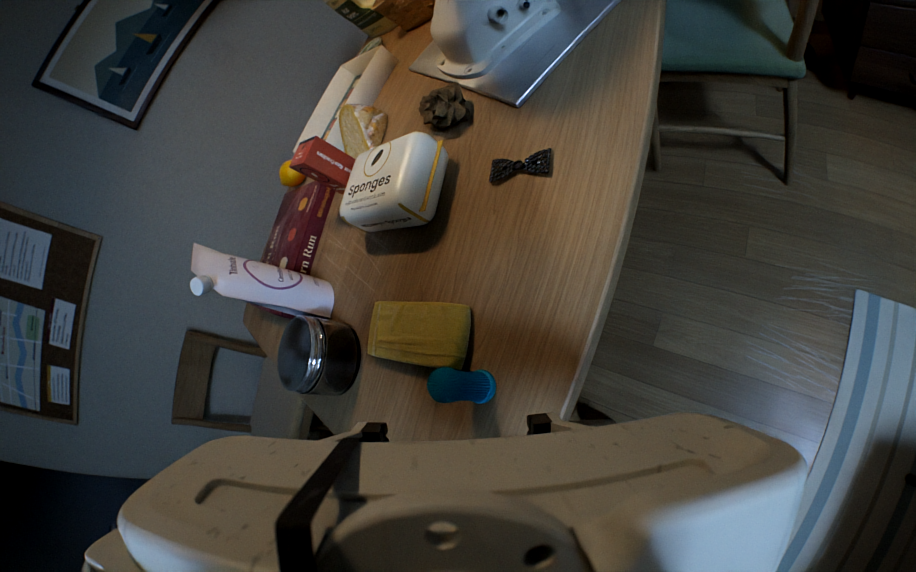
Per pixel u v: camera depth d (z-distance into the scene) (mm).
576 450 95
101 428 797
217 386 1173
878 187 436
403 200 338
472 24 341
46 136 481
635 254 893
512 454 97
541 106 329
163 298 953
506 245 315
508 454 98
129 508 52
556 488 77
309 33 1056
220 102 919
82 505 1526
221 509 65
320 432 1611
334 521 67
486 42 367
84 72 499
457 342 298
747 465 59
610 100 278
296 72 1085
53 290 617
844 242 512
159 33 641
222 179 1019
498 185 339
